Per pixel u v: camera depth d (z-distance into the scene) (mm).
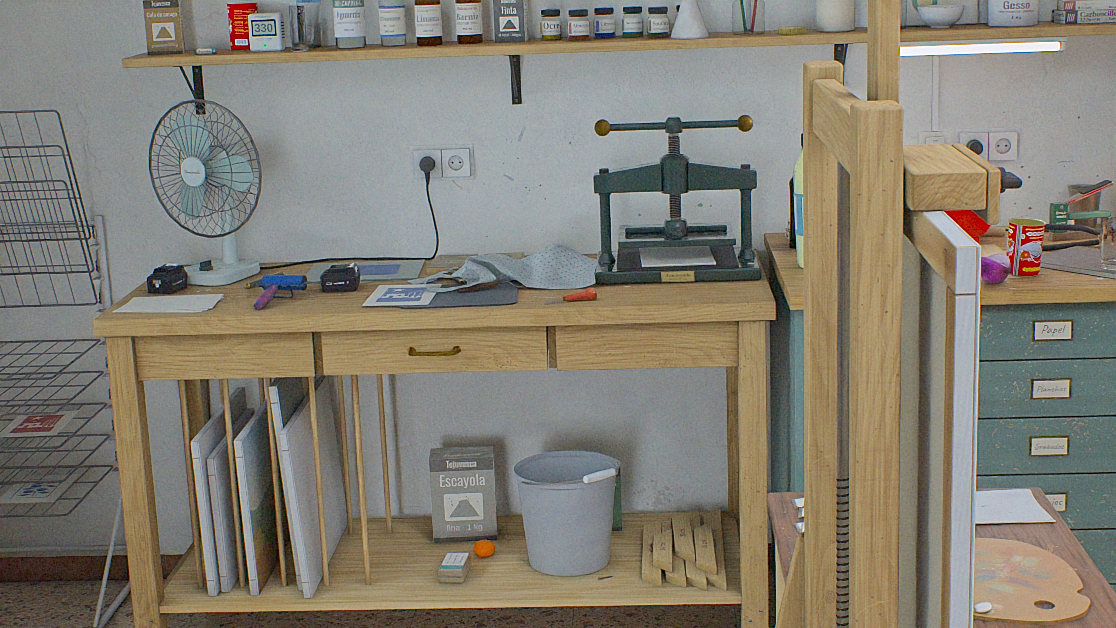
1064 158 4090
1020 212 4126
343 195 4193
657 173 3858
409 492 4369
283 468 3823
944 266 1374
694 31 3860
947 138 4084
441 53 3880
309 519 3892
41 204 4149
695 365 3654
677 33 3874
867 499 1402
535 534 3916
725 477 4320
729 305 3590
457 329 3659
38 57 4146
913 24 3979
